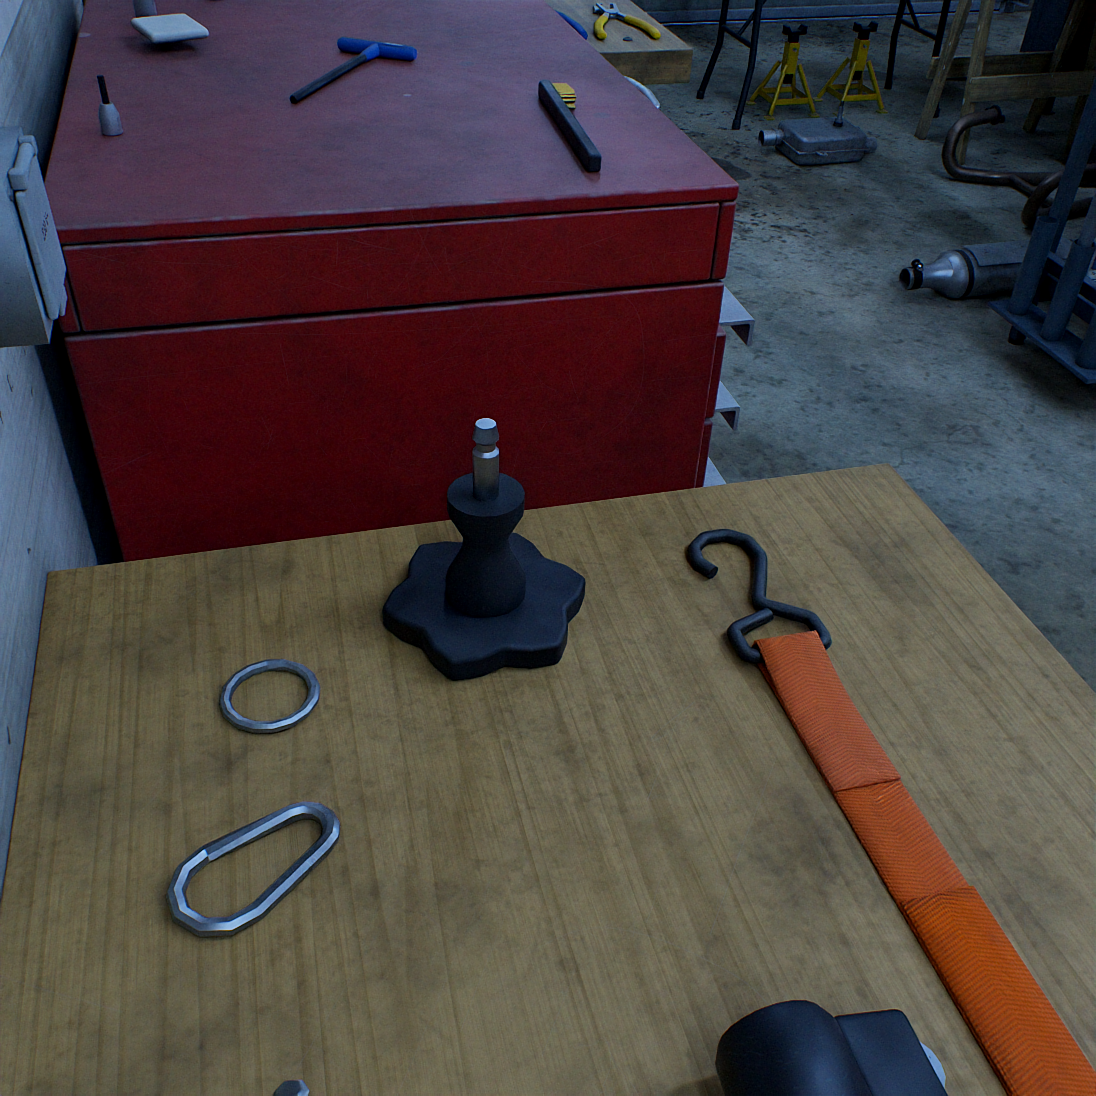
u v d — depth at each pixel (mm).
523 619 585
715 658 590
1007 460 2310
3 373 592
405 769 523
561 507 692
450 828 497
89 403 705
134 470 743
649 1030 427
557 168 739
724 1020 431
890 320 2802
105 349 686
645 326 777
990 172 3561
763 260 3067
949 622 619
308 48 943
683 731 548
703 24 5102
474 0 1099
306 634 593
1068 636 1885
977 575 653
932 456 2312
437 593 599
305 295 698
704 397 829
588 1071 414
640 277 752
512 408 790
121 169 708
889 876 484
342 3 1069
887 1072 388
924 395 2511
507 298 741
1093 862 496
